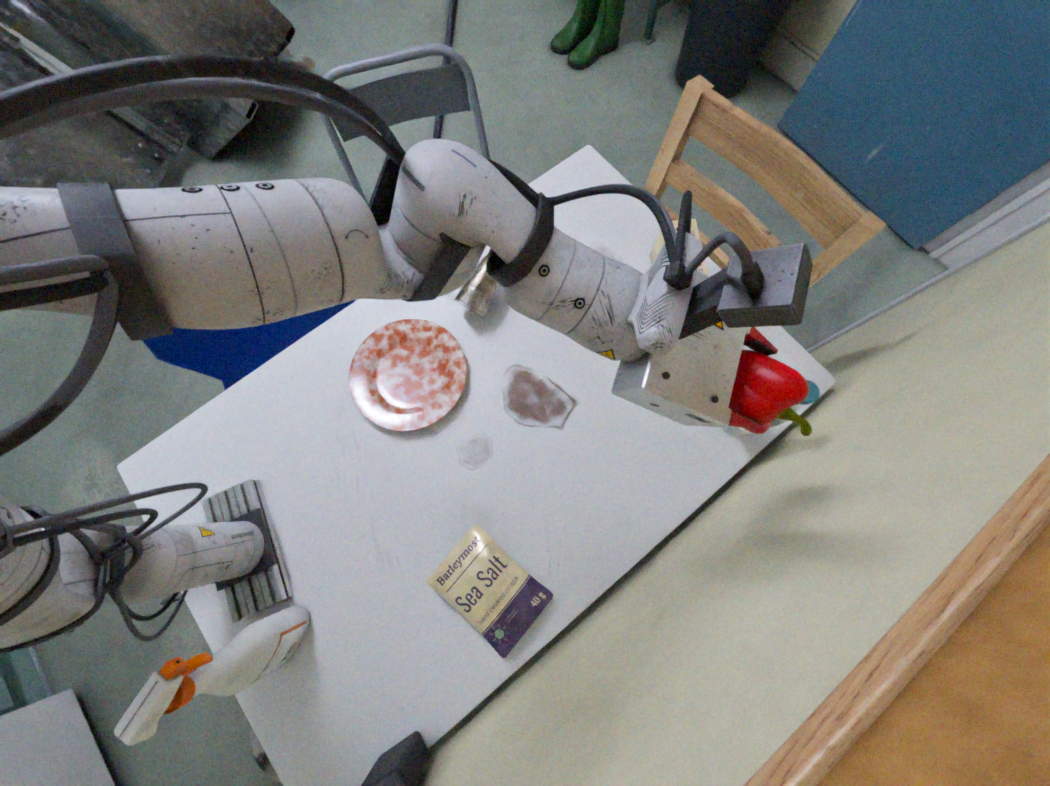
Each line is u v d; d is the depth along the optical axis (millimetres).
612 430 751
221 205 178
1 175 1333
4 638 325
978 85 1236
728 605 408
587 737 384
